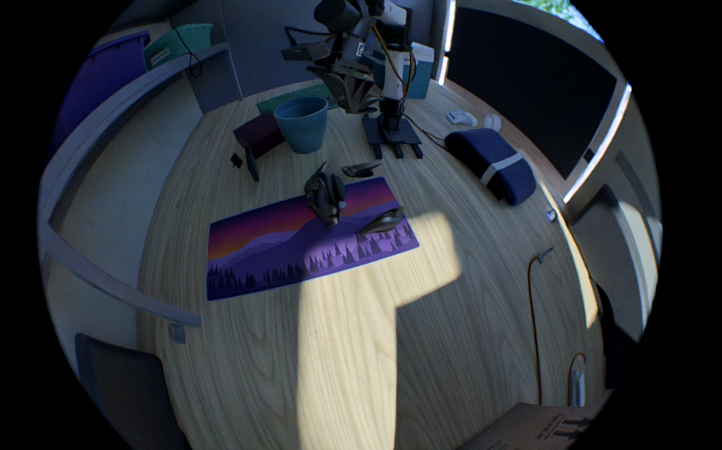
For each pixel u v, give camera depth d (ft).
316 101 2.011
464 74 3.150
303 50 0.667
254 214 1.755
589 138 1.028
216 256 1.522
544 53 1.034
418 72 2.645
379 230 1.546
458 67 3.193
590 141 1.028
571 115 1.211
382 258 1.500
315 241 1.592
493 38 1.810
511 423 0.502
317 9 0.555
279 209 1.775
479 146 1.892
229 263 1.489
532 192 1.771
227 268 1.464
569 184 1.730
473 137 1.935
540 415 0.348
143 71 0.644
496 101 2.708
